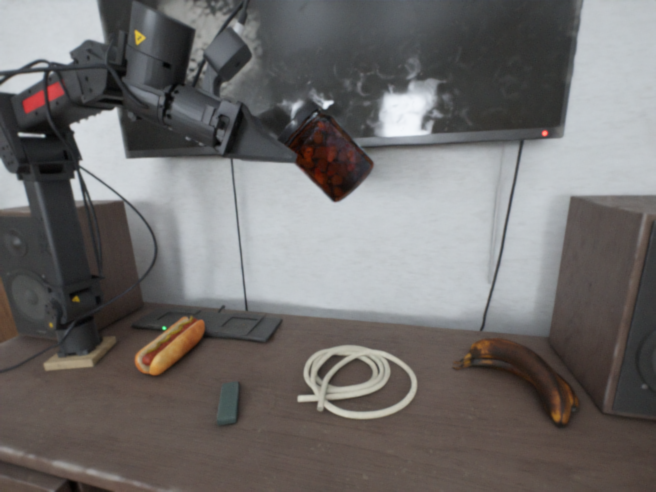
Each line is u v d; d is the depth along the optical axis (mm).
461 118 562
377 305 795
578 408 437
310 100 618
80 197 943
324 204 764
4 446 429
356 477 369
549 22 499
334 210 762
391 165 704
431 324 773
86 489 431
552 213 650
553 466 373
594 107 591
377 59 571
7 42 871
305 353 613
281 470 381
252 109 650
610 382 428
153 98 355
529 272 689
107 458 405
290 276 836
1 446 430
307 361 570
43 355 639
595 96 586
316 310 842
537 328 714
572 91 593
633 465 371
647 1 537
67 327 592
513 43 517
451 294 743
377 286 783
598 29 562
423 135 584
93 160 898
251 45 619
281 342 654
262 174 784
